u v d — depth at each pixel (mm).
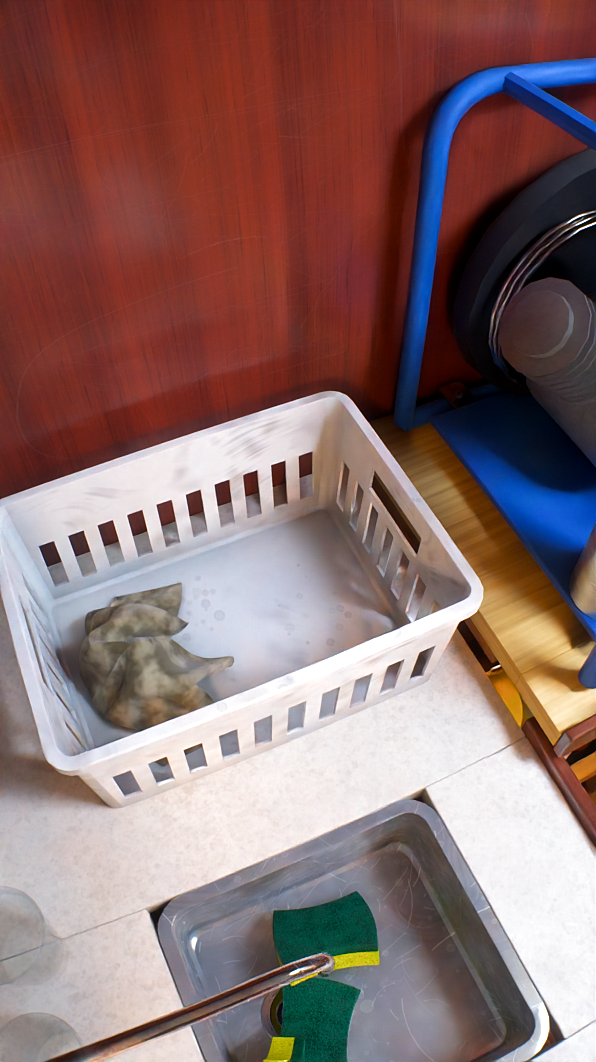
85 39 456
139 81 493
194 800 660
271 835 640
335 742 692
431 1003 627
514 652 682
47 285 583
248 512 857
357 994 606
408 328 738
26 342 612
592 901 592
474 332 724
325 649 747
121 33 463
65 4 434
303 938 626
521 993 550
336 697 654
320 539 828
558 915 587
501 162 671
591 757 1127
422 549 675
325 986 611
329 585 792
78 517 720
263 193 603
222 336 696
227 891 610
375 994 634
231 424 728
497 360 736
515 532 736
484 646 723
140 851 631
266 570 805
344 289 714
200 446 724
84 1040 534
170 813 652
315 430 772
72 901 603
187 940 663
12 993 554
